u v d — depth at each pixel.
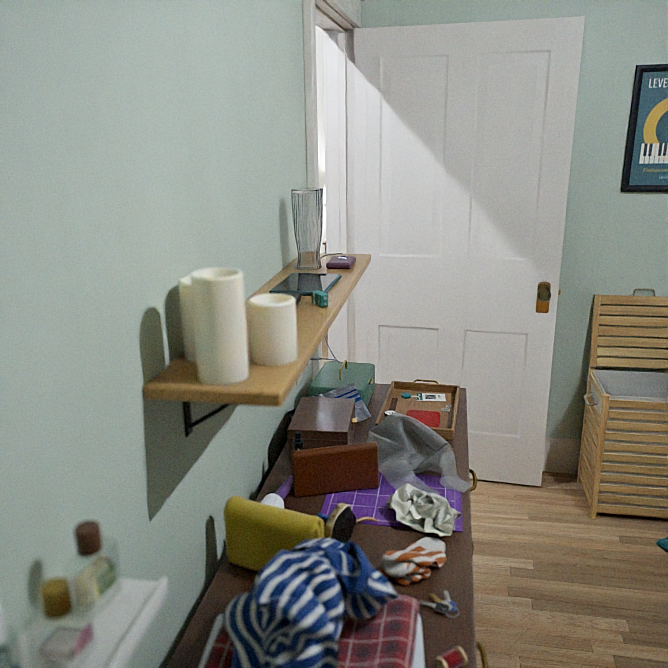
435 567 1.264
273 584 0.921
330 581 0.949
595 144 2.844
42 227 0.729
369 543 1.338
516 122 2.717
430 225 2.924
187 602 1.194
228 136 1.309
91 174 0.823
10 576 0.701
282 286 1.521
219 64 1.245
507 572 2.585
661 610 2.382
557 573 2.578
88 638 0.679
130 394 0.946
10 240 0.678
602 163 2.861
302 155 1.945
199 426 1.215
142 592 0.775
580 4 2.700
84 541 0.720
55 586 0.654
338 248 3.091
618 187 2.879
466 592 1.196
